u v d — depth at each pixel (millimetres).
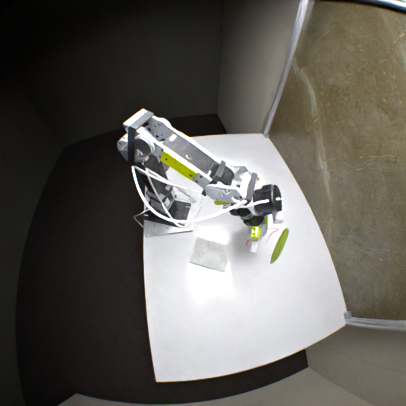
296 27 361
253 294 518
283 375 788
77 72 1352
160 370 378
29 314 932
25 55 754
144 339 986
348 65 274
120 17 932
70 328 954
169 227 639
